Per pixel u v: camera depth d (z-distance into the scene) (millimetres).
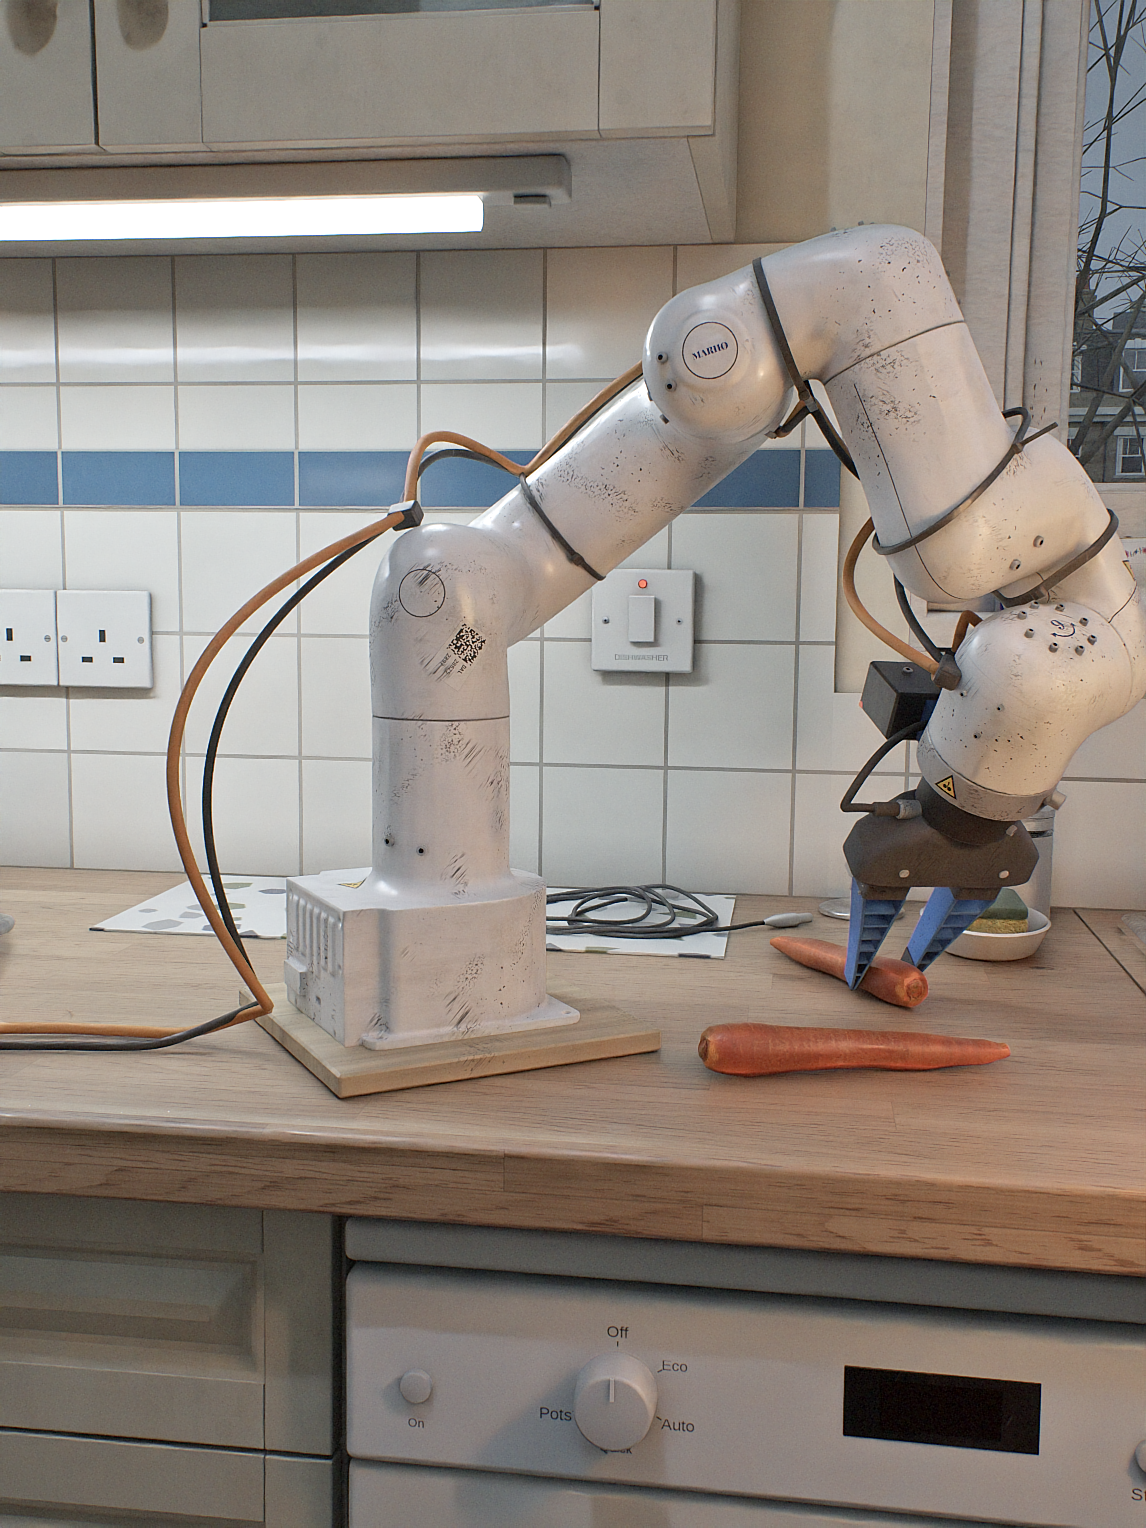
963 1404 722
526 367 1285
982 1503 727
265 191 1028
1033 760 805
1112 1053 873
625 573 1280
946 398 781
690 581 1273
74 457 1352
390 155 1007
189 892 1286
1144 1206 675
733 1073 816
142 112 993
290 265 1306
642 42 941
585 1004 913
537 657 1311
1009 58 1304
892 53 1223
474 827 859
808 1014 944
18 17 998
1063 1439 718
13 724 1390
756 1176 700
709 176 1051
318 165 1021
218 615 1350
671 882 1315
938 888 948
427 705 845
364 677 1336
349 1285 765
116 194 1044
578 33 947
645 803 1310
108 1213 795
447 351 1294
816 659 1275
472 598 841
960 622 910
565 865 1327
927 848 877
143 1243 794
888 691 911
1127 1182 684
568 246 1269
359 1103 775
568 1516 764
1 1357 814
